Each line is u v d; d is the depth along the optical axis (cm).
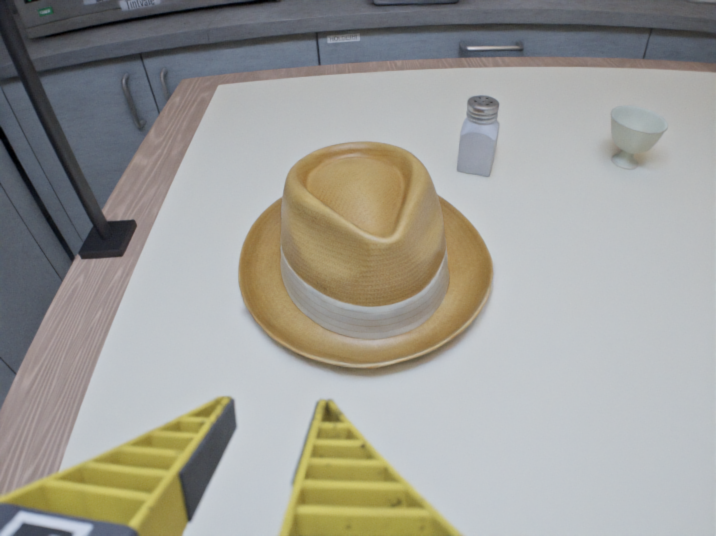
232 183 63.7
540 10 89.4
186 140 74.2
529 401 38.0
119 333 46.2
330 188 43.6
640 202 55.4
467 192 58.7
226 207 59.9
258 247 52.8
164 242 55.8
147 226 58.8
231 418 14.1
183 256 53.8
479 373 40.4
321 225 40.0
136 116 104.2
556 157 63.4
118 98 104.2
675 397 36.8
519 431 36.3
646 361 39.6
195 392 40.9
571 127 69.1
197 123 78.2
